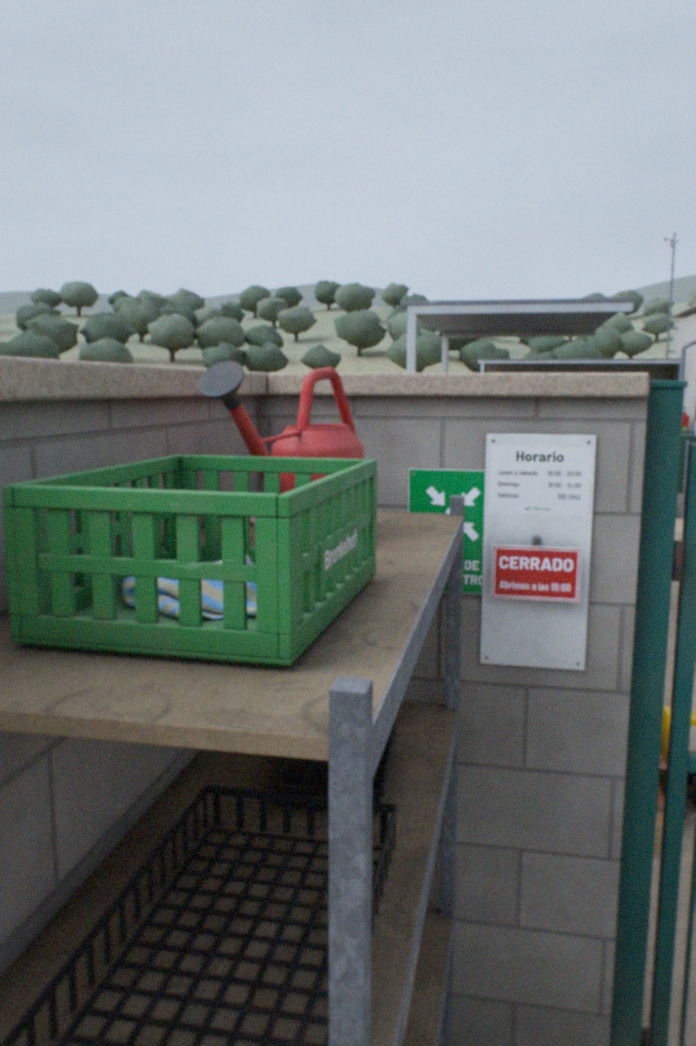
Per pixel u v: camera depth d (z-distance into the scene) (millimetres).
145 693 727
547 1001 1975
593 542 1790
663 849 1930
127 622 812
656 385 1749
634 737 1878
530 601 1828
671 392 1750
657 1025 1994
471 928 1984
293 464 1153
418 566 1250
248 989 967
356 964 661
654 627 1832
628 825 1912
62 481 903
